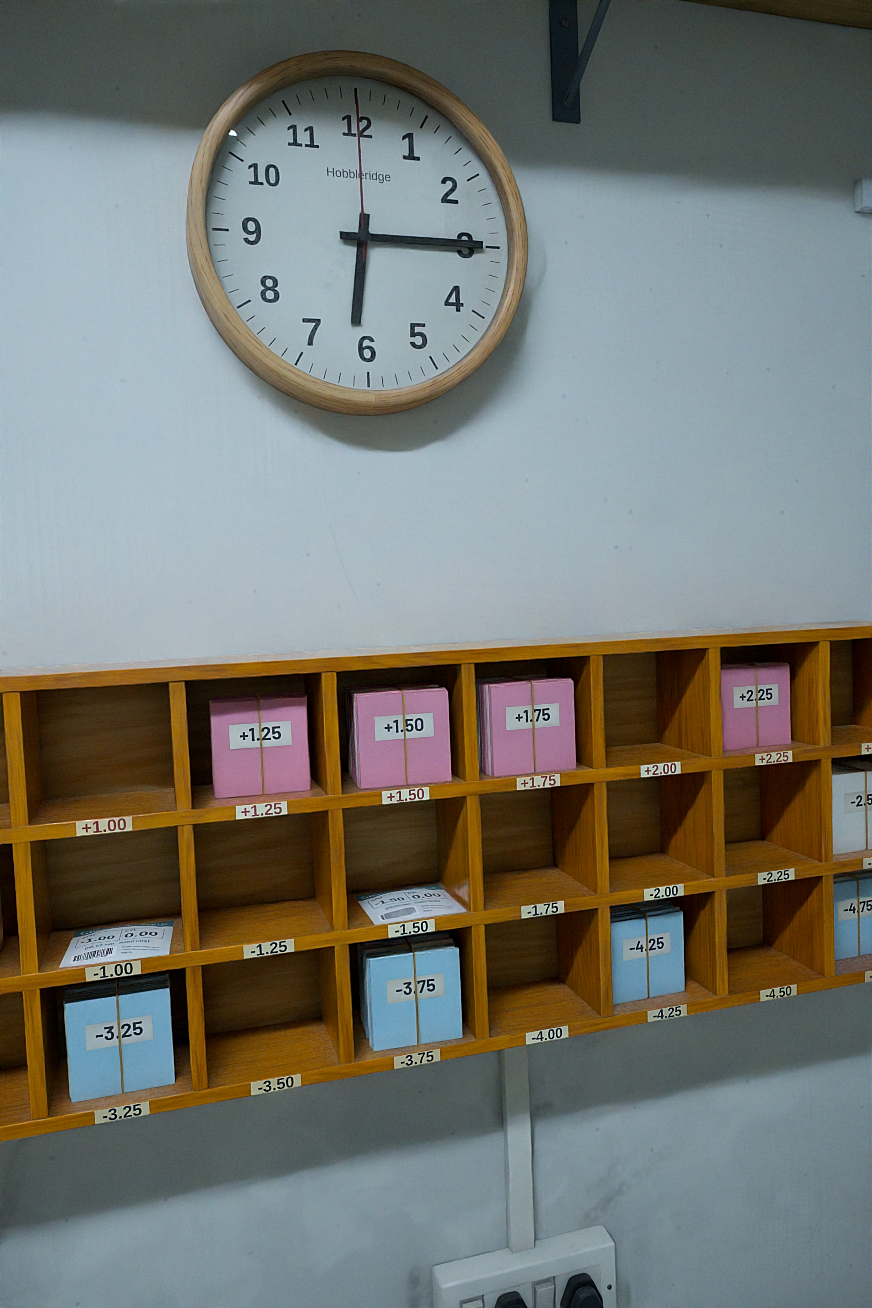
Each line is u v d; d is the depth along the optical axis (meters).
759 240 0.981
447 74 0.881
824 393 1.012
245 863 0.853
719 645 0.867
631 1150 0.988
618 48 0.927
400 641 0.893
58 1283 0.832
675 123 0.948
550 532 0.931
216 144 0.783
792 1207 1.048
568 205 0.920
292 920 0.810
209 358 0.832
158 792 0.814
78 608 0.811
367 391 0.828
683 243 0.957
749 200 0.976
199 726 0.837
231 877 0.850
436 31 0.876
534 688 0.828
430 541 0.897
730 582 0.990
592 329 0.933
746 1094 1.024
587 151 0.923
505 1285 0.918
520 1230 0.940
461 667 0.800
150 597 0.828
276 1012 0.868
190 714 0.834
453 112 0.841
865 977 0.930
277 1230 0.885
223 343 0.835
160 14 0.808
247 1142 0.874
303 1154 0.889
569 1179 0.969
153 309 0.818
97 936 0.773
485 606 0.915
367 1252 0.911
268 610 0.857
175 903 0.838
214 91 0.824
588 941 0.869
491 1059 0.938
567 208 0.920
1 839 0.703
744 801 0.998
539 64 0.905
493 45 0.892
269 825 0.858
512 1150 0.934
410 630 0.895
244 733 0.780
